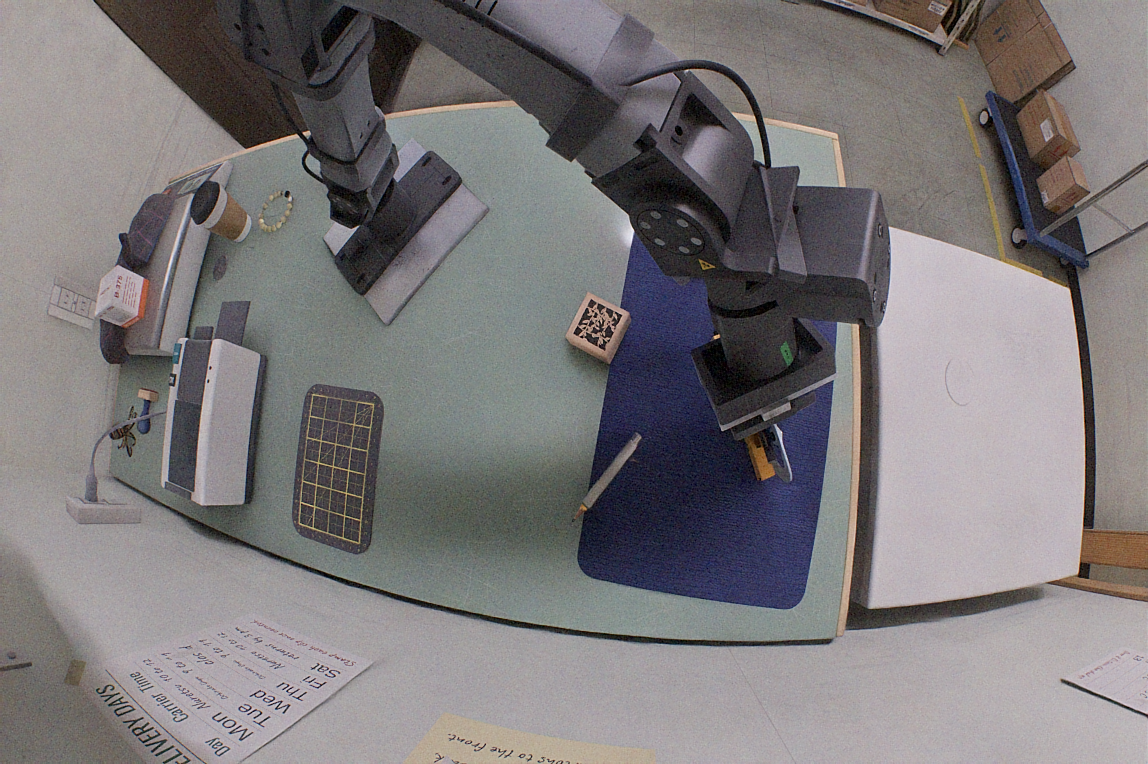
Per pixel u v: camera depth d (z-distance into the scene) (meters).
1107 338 1.050
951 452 0.442
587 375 0.470
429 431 0.467
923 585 0.421
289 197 0.526
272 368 0.487
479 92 1.460
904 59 1.453
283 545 0.453
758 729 0.267
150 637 0.180
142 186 0.506
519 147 0.515
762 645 0.440
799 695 0.316
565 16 0.145
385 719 0.226
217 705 0.161
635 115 0.165
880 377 0.460
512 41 0.128
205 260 0.523
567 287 0.485
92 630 0.136
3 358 0.210
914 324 0.466
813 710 0.287
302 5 0.122
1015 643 0.328
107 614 0.165
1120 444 0.959
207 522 0.460
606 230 0.493
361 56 0.212
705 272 0.237
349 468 0.461
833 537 0.436
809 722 0.270
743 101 1.414
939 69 1.448
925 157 1.370
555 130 0.179
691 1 1.508
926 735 0.218
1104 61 0.729
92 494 0.294
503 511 0.453
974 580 0.416
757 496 0.441
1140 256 0.812
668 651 0.422
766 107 1.408
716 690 0.334
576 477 0.455
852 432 0.452
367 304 0.492
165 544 0.353
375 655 0.311
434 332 0.483
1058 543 0.411
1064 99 1.072
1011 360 0.454
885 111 1.404
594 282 0.484
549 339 0.477
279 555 0.451
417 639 0.365
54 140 0.237
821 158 0.501
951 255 0.477
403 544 0.450
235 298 0.507
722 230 0.208
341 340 0.487
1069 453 0.429
